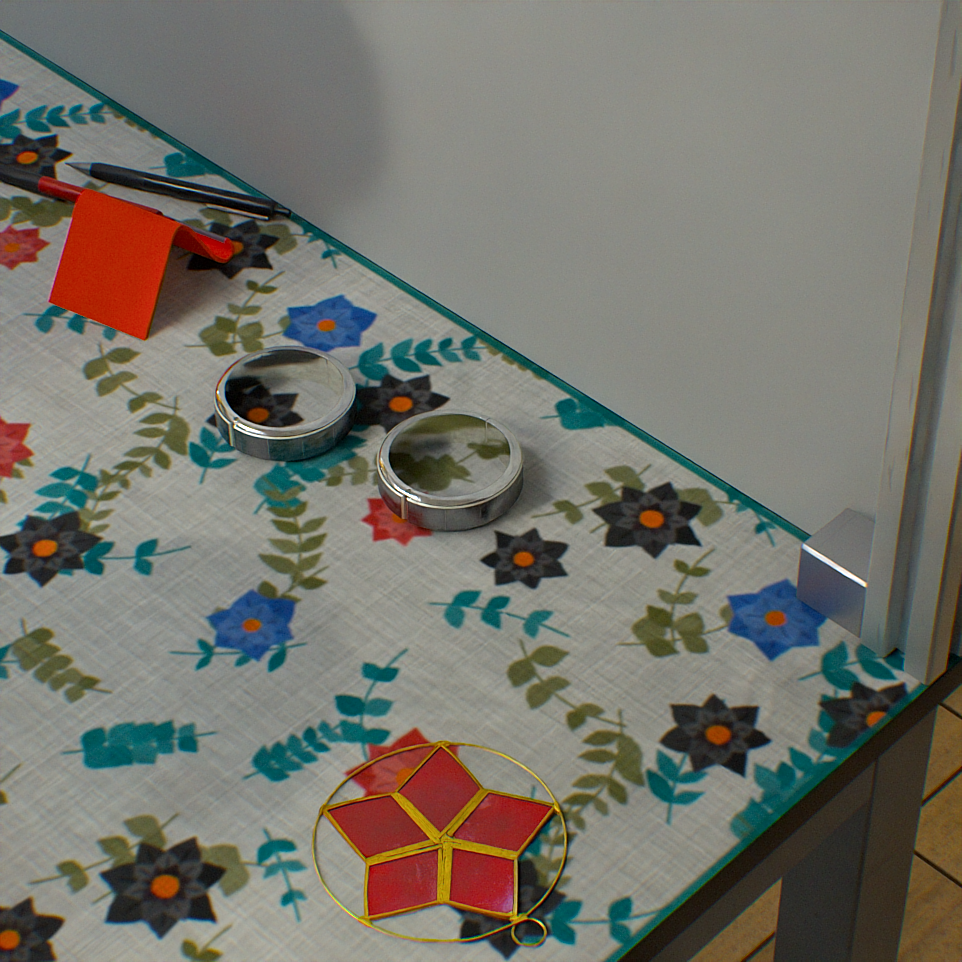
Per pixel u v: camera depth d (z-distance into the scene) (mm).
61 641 1185
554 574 1212
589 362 1288
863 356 1133
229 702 1156
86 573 1218
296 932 1061
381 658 1174
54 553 1228
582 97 1185
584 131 1197
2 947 1058
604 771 1122
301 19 1321
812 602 1188
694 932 1120
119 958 1053
